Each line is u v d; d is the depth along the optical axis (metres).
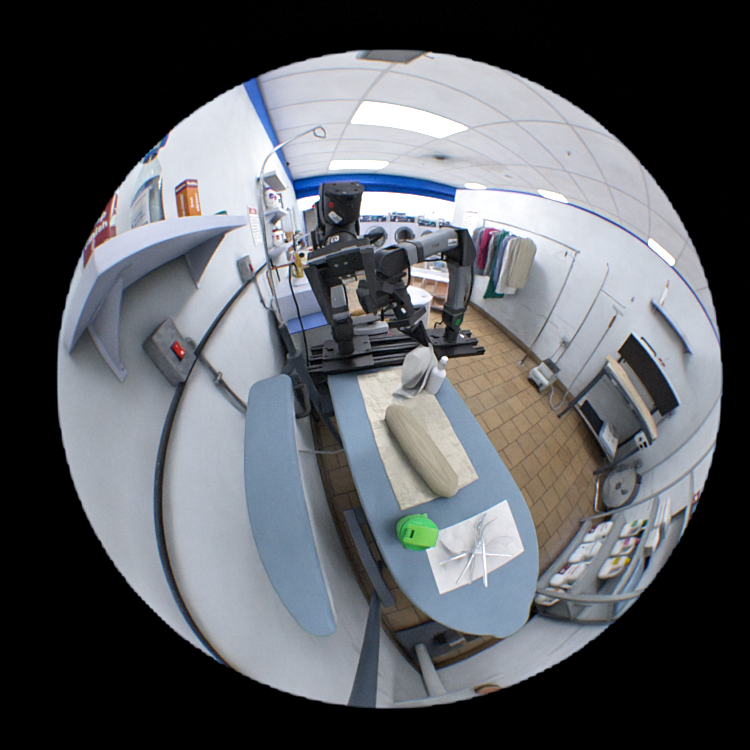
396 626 0.419
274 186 0.733
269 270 0.316
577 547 0.482
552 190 1.125
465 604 0.177
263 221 0.230
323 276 0.255
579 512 0.780
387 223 3.908
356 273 0.276
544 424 1.467
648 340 0.469
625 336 0.754
